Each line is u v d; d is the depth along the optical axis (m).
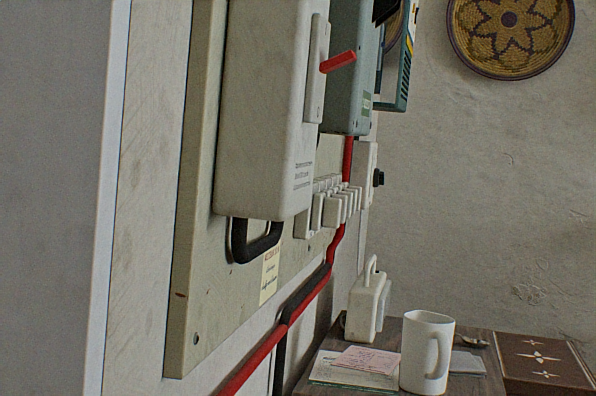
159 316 0.679
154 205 0.639
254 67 0.714
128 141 0.573
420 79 2.559
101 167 0.533
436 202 2.571
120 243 0.578
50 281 0.542
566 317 2.521
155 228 0.647
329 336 1.638
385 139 2.589
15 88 0.539
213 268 0.762
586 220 2.494
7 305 0.549
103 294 0.558
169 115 0.652
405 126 2.575
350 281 2.263
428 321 1.390
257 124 0.716
